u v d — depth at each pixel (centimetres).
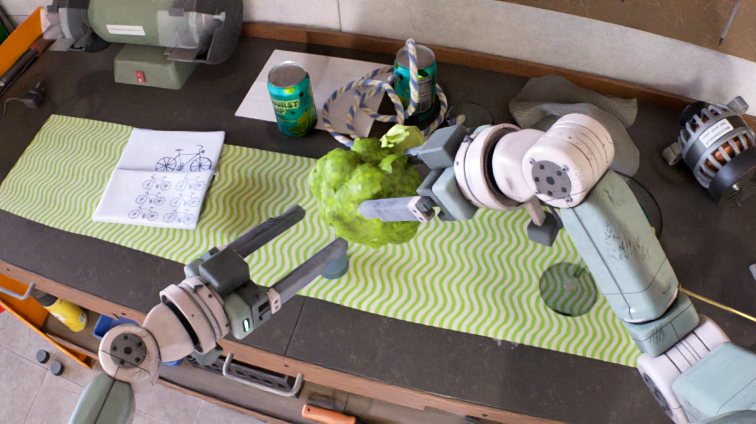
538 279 69.8
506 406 60.6
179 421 142.1
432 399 61.8
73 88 96.6
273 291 48.4
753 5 64.6
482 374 63.0
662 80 86.0
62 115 92.2
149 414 143.1
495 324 66.5
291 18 98.5
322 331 66.9
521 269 70.8
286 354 65.2
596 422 58.7
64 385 147.4
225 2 86.2
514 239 73.5
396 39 94.9
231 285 46.0
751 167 65.9
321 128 86.6
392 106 89.1
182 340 43.0
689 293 59.9
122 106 92.3
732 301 66.4
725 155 68.9
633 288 36.0
